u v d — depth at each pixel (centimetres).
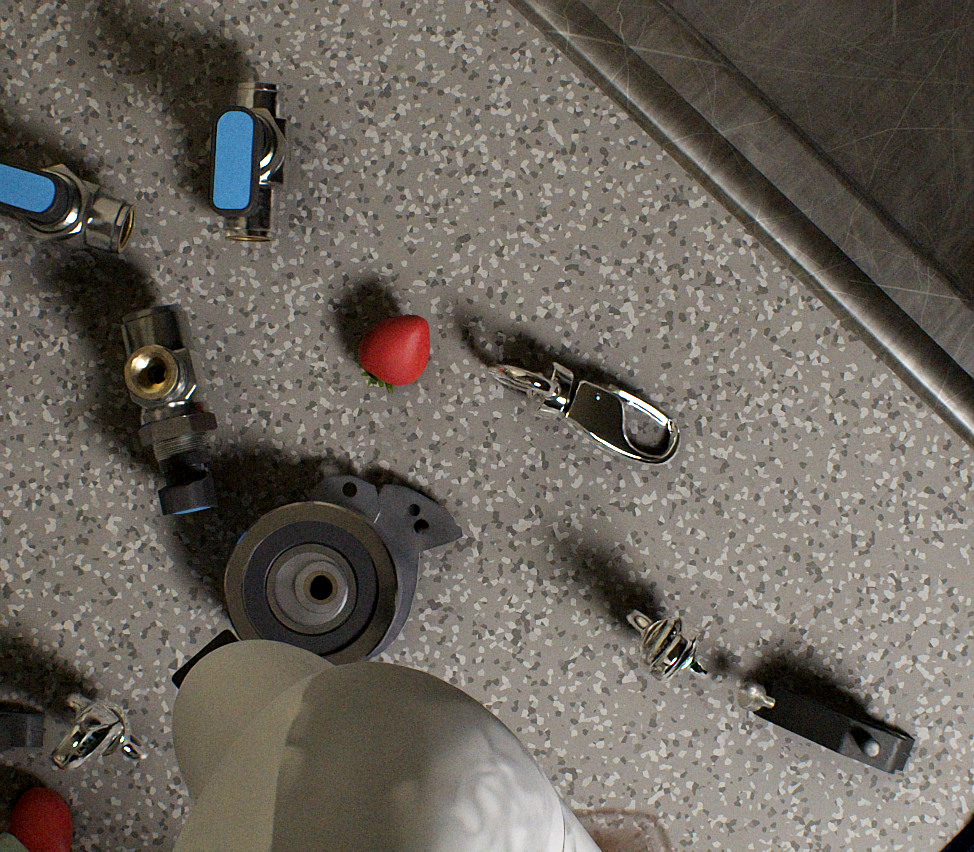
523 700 85.5
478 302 86.0
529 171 86.1
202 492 81.4
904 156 102.5
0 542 86.5
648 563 85.5
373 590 82.7
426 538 84.8
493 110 86.2
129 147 86.7
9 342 86.7
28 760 86.2
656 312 85.7
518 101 86.2
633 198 85.9
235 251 86.4
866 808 84.9
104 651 86.2
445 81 86.3
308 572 82.6
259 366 86.3
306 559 82.8
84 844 86.0
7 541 86.5
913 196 102.4
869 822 84.9
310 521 82.8
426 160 86.2
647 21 85.8
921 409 85.3
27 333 86.7
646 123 85.7
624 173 85.9
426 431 86.0
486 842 45.3
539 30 86.2
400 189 86.3
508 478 85.8
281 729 47.7
